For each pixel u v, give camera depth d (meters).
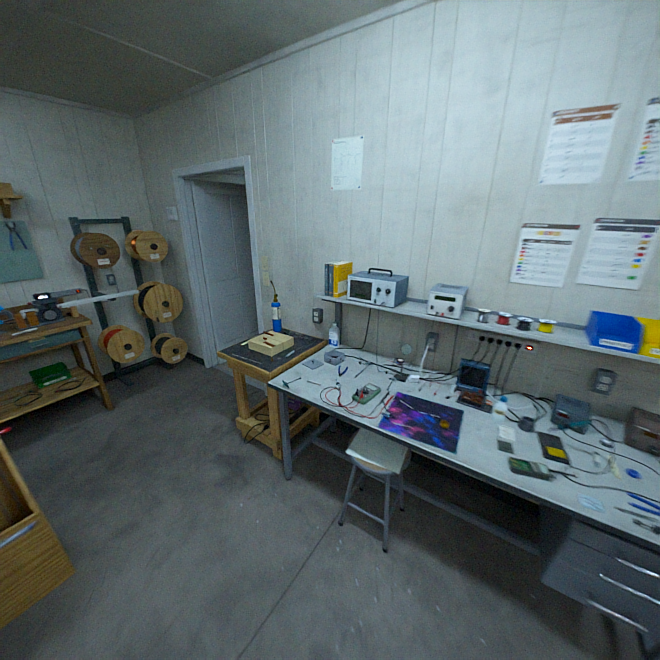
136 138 2.791
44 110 2.199
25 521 1.159
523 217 1.283
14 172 2.145
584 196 1.144
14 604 1.172
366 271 1.736
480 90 1.223
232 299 3.399
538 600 1.285
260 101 1.863
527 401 1.449
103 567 1.400
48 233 2.400
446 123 1.334
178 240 2.907
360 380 1.636
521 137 1.198
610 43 0.967
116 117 2.607
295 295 2.228
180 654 1.111
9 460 1.222
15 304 2.320
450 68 1.256
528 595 1.305
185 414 2.563
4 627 1.150
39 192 2.293
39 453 2.089
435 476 1.960
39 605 1.235
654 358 0.993
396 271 1.708
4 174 2.102
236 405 2.699
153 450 2.154
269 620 1.227
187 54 1.695
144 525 1.613
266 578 1.381
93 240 2.299
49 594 1.277
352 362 1.840
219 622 1.215
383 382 1.617
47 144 2.264
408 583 1.364
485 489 1.815
